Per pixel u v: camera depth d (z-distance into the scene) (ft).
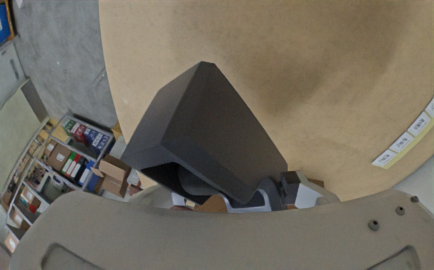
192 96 0.228
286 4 0.345
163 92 0.310
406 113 0.425
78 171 5.135
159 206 0.319
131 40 0.504
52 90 5.739
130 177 5.133
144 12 0.426
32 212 3.781
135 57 0.554
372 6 0.254
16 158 5.128
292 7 0.347
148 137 0.213
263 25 0.404
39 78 5.303
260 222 0.193
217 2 0.382
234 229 0.187
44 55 4.214
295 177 0.330
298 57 0.444
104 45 0.529
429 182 0.483
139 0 0.396
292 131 0.663
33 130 6.460
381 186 0.847
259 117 0.648
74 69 4.554
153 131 0.214
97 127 6.970
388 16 0.246
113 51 0.545
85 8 2.921
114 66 0.598
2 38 2.479
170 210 0.226
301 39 0.403
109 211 0.208
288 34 0.404
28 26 3.155
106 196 6.241
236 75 0.539
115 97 0.732
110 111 5.818
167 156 0.198
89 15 3.081
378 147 0.602
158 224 0.195
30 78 5.410
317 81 0.481
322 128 0.614
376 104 0.460
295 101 0.558
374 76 0.395
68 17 3.086
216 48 0.485
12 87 4.581
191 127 0.199
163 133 0.189
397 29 0.254
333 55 0.404
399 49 0.291
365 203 0.178
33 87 5.821
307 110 0.572
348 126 0.571
